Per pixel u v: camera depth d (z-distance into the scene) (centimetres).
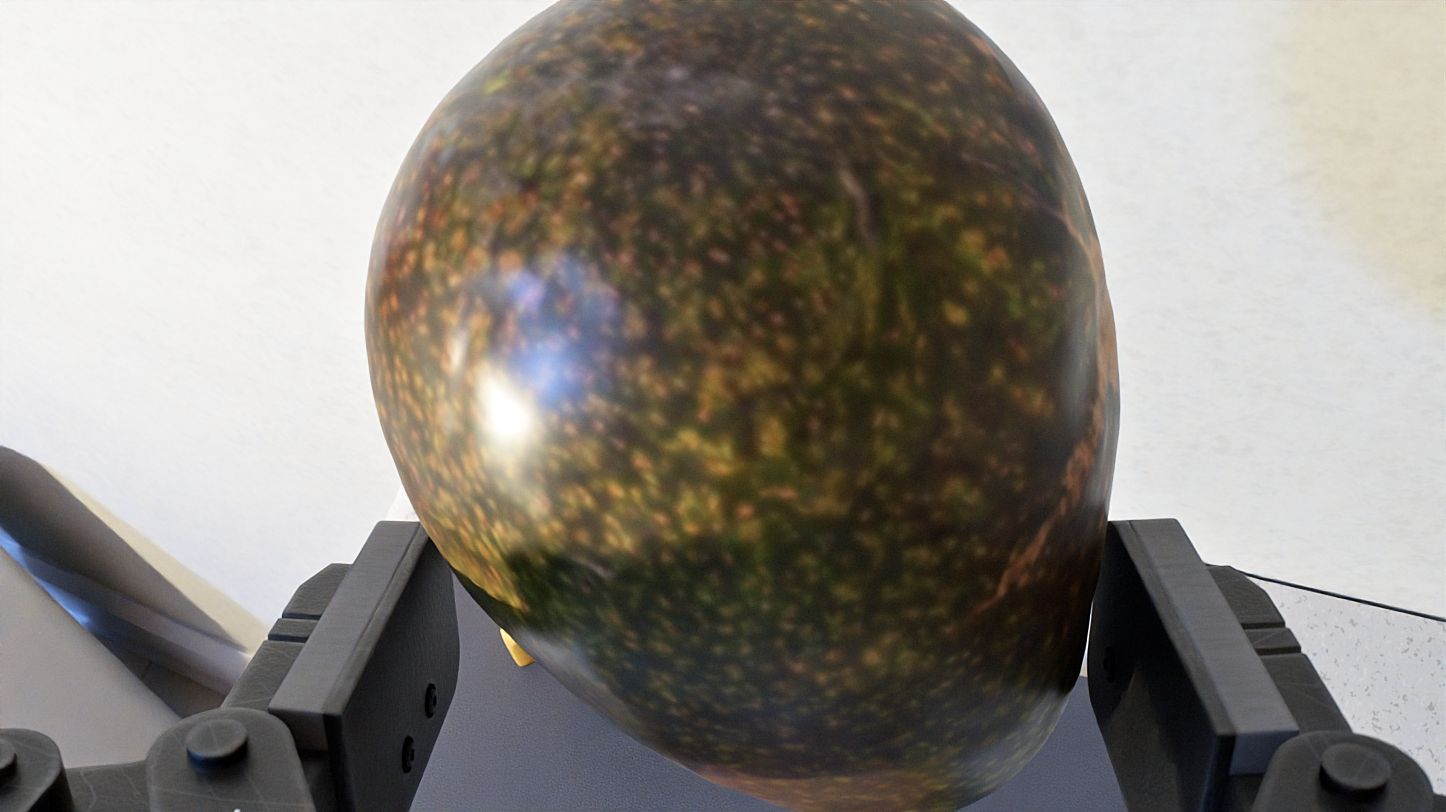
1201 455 31.1
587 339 9.0
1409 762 6.8
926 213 8.7
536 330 9.3
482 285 9.7
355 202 41.6
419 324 10.3
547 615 9.9
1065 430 9.2
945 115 9.1
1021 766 11.1
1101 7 22.5
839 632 8.9
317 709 10.0
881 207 8.7
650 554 9.0
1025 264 8.9
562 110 9.7
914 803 10.8
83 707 109.0
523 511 9.6
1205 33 21.7
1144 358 29.4
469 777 36.9
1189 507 33.1
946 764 10.1
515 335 9.4
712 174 9.0
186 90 40.9
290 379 56.7
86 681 108.7
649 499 8.9
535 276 9.3
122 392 70.2
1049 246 9.1
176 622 122.2
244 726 9.5
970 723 9.7
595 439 9.0
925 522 8.6
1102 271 10.1
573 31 10.3
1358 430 27.3
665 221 9.0
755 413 8.6
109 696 112.5
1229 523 32.8
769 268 8.7
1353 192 22.4
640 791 35.2
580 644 9.8
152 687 139.3
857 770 10.0
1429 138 20.5
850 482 8.5
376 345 11.2
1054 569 9.4
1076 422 9.3
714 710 9.6
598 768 36.1
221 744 9.3
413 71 34.6
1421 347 24.3
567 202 9.3
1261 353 27.1
